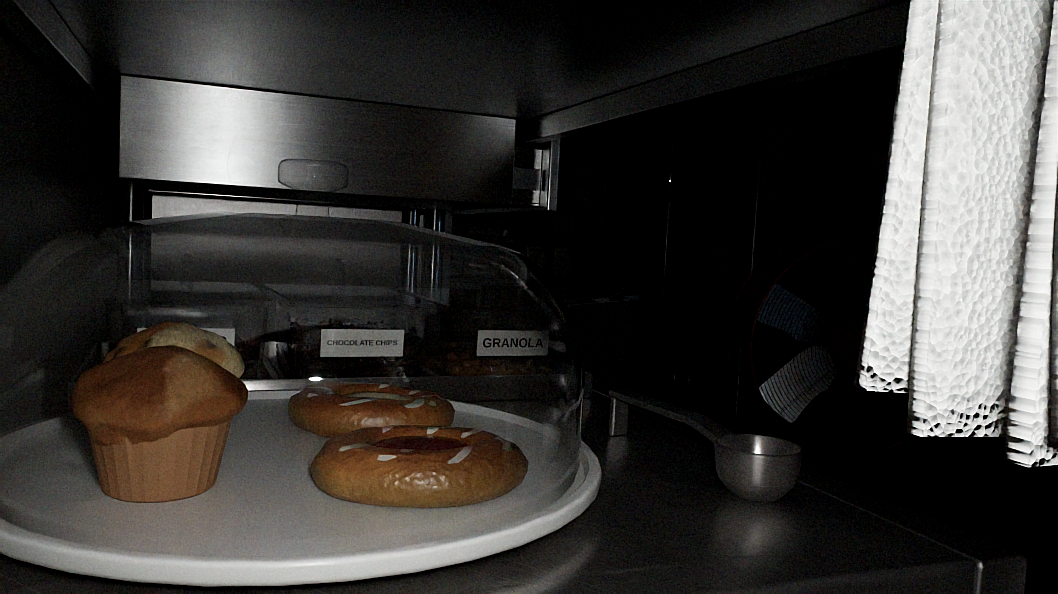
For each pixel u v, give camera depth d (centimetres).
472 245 457.2
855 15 56.1
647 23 61.1
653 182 422.9
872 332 18.8
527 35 66.7
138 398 31.7
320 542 30.1
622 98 87.6
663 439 53.8
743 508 40.3
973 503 181.5
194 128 98.3
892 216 18.4
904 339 18.9
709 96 72.7
